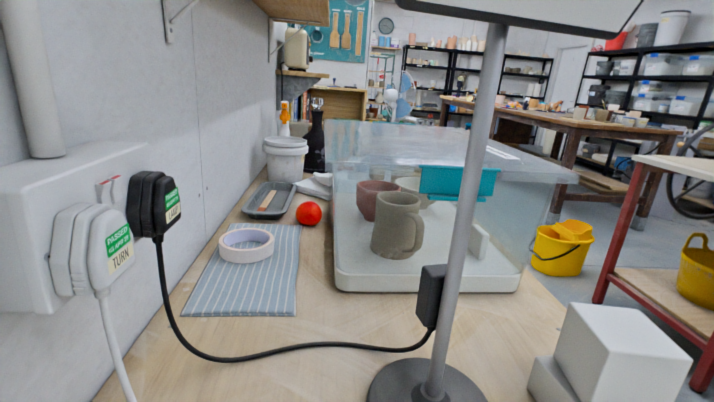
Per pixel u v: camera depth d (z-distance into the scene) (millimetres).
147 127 426
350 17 3007
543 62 7539
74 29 298
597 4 223
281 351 414
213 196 690
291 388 371
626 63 5013
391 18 7161
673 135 2924
